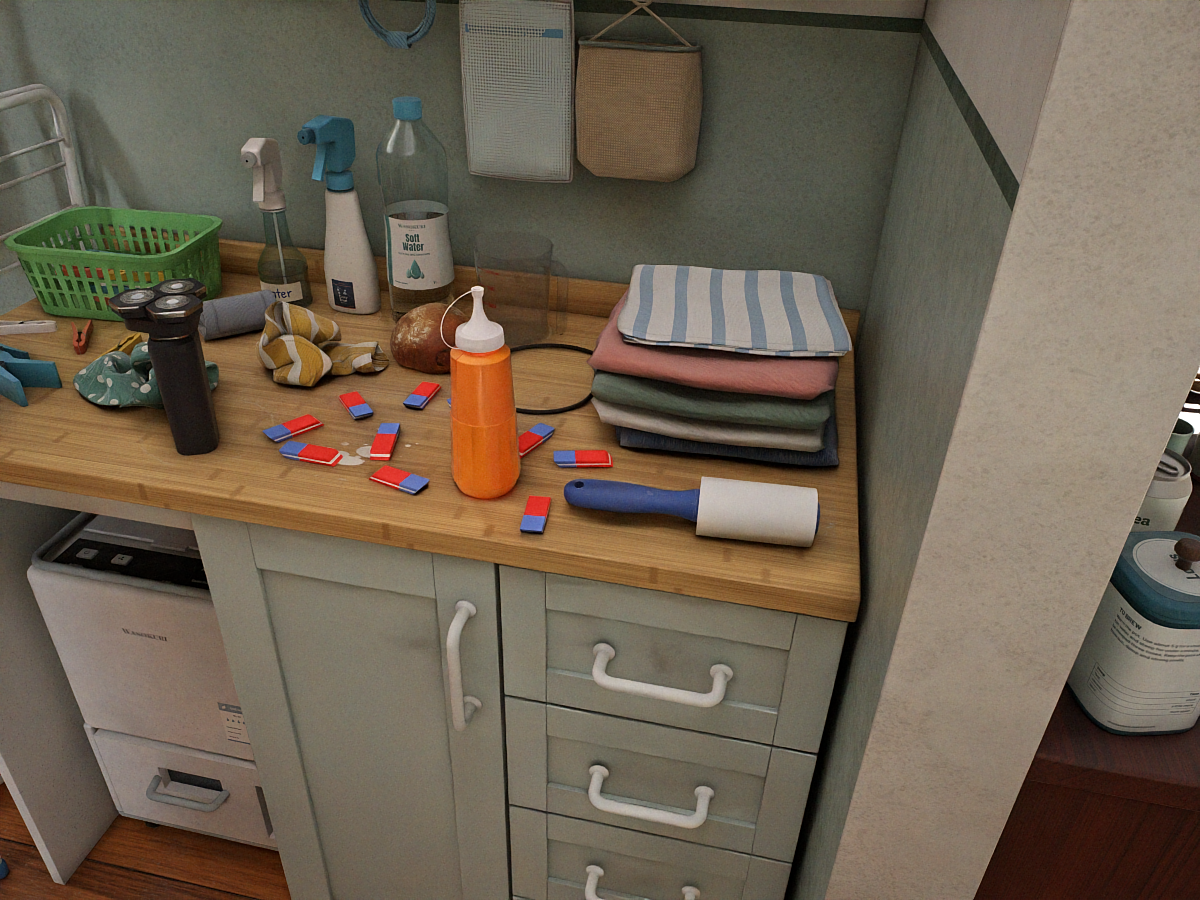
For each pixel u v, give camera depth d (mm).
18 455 891
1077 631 558
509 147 1105
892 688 613
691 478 895
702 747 902
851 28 986
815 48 1003
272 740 1046
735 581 772
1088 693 649
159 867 1415
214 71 1162
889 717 627
